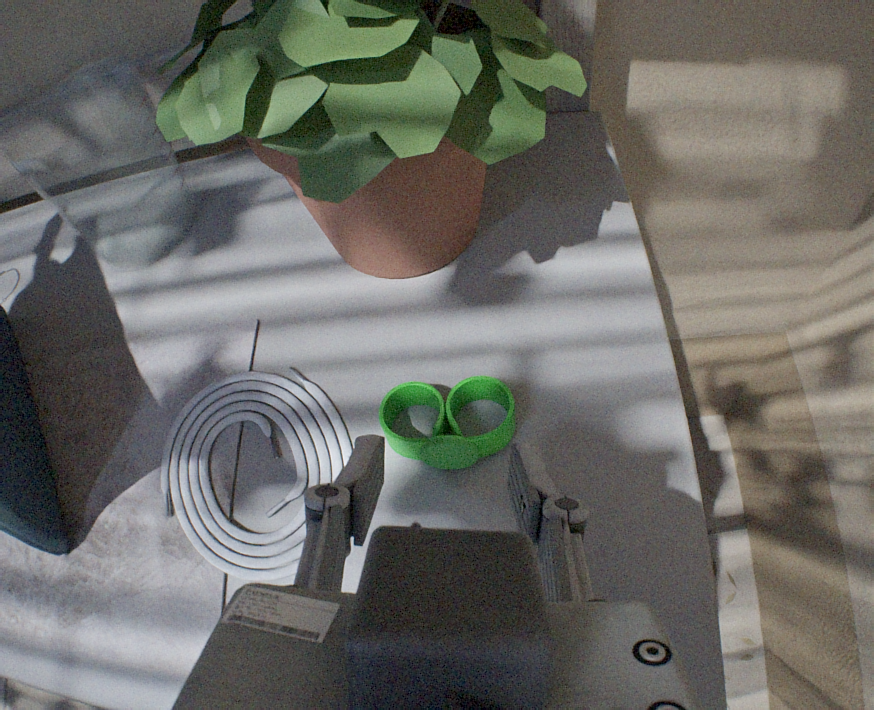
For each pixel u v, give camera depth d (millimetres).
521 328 351
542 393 327
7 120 416
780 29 409
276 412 332
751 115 503
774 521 933
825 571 733
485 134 246
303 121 233
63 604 279
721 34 424
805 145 530
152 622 273
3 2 334
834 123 497
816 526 774
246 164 466
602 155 424
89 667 261
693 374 1014
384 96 213
